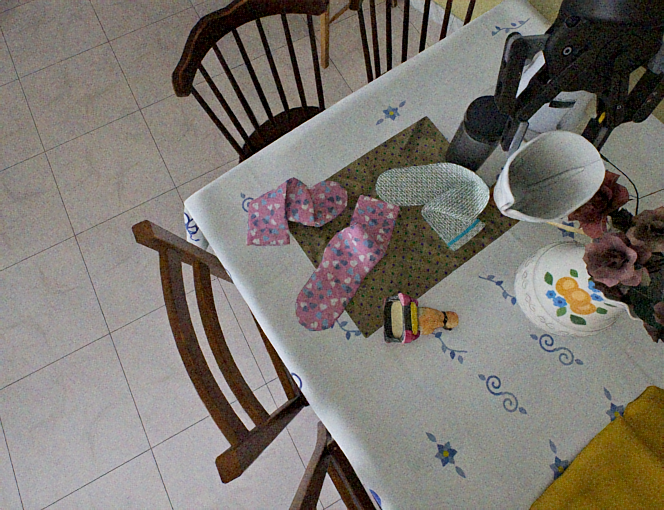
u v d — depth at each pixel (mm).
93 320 1389
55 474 1244
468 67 780
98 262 1453
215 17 795
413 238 674
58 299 1414
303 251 672
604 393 595
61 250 1470
